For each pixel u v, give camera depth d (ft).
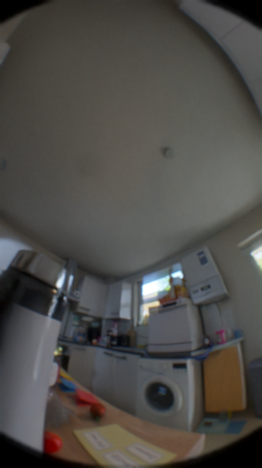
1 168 3.856
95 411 0.230
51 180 4.519
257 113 1.924
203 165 3.802
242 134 2.678
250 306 2.853
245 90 1.534
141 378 2.432
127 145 3.633
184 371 1.939
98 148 3.722
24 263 0.251
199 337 3.079
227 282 4.185
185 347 2.654
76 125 3.154
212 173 3.942
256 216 4.374
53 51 1.138
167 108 2.700
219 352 2.199
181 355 2.434
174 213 5.349
